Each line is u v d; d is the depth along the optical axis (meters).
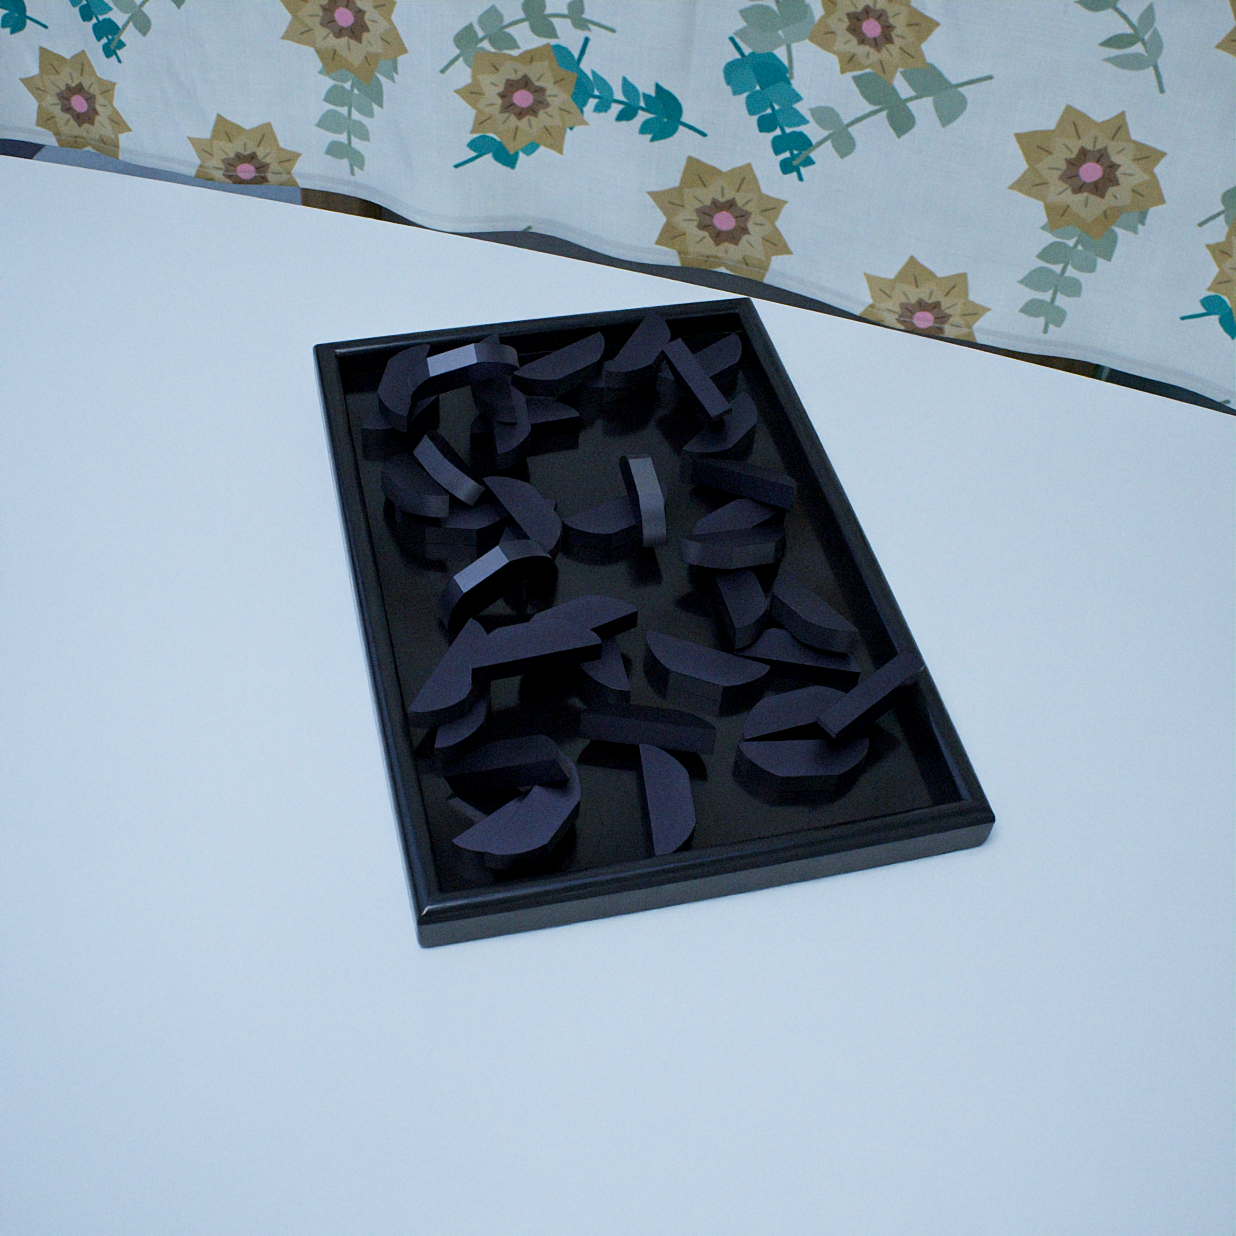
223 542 0.647
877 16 0.652
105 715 0.585
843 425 0.711
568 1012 0.513
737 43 0.688
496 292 0.765
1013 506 0.681
